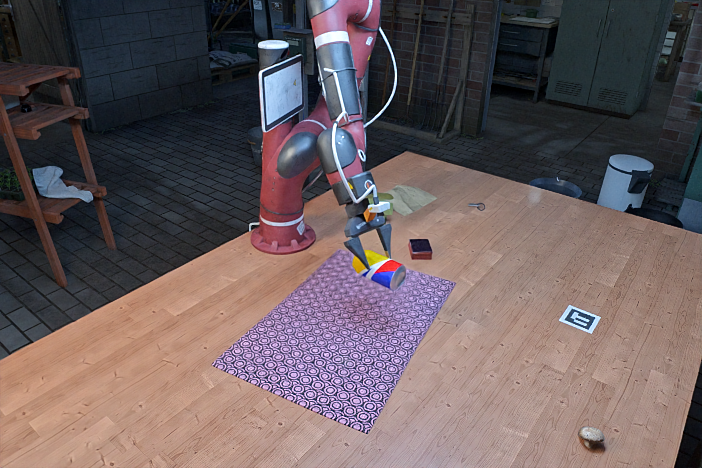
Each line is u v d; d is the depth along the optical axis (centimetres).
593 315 135.7
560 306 139.1
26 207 253.7
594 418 105.9
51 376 114.0
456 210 187.8
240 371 116.4
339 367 118.0
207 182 383.9
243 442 100.2
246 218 335.6
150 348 122.8
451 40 460.4
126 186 376.4
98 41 453.8
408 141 466.8
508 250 164.1
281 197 152.9
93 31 447.4
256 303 138.7
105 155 429.6
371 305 138.2
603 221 182.1
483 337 127.9
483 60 449.4
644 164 311.4
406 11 465.4
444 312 136.4
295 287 145.3
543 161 429.8
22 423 102.4
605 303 140.4
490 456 98.0
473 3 434.8
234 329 129.4
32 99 580.9
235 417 105.5
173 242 308.1
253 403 108.8
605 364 119.8
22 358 118.6
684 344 125.8
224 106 556.4
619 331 130.1
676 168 387.0
